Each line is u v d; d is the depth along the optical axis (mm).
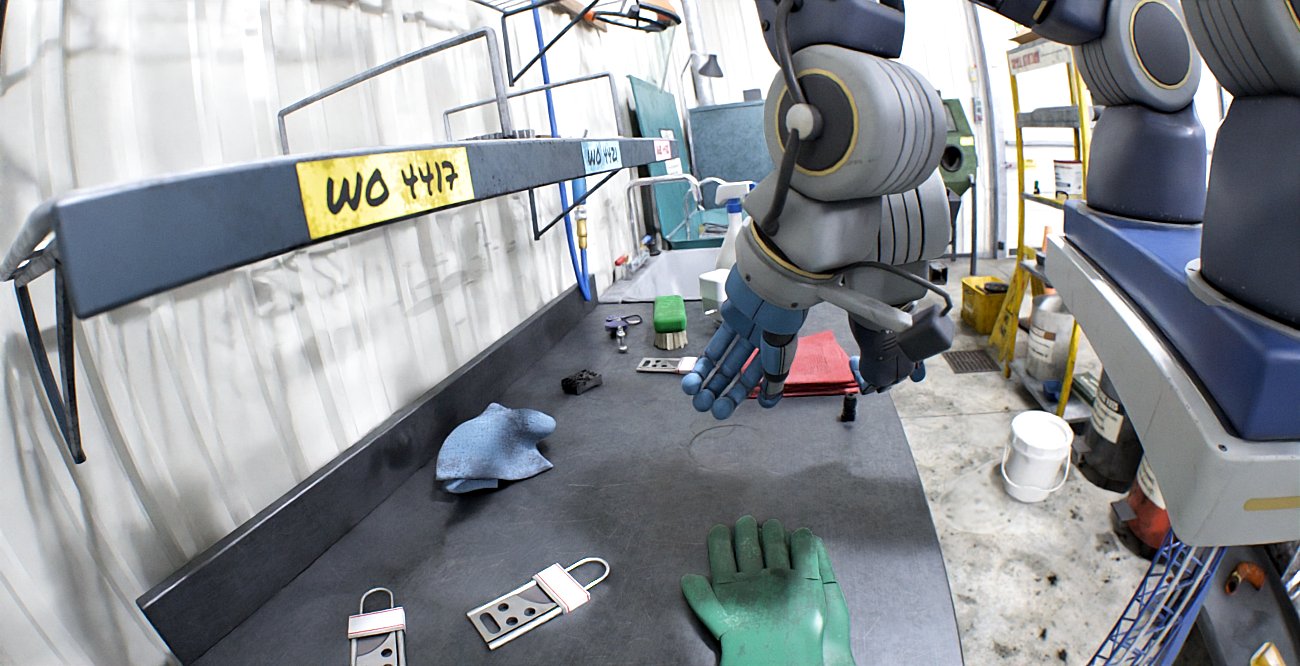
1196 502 61
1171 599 372
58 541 262
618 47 1738
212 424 431
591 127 1455
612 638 326
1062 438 1048
